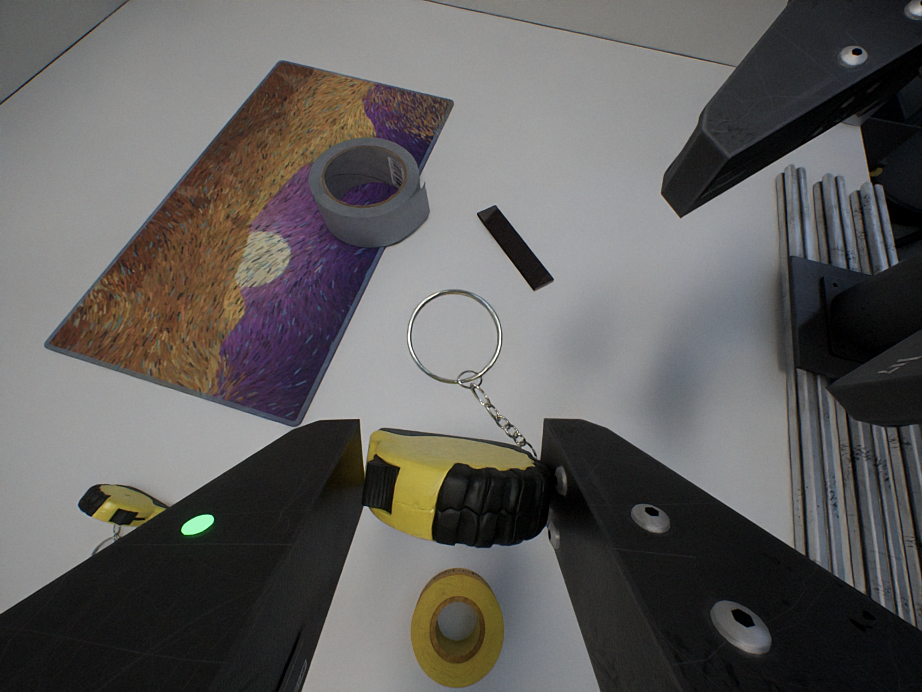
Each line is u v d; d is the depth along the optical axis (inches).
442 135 18.14
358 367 13.30
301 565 2.27
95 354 12.99
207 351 13.19
